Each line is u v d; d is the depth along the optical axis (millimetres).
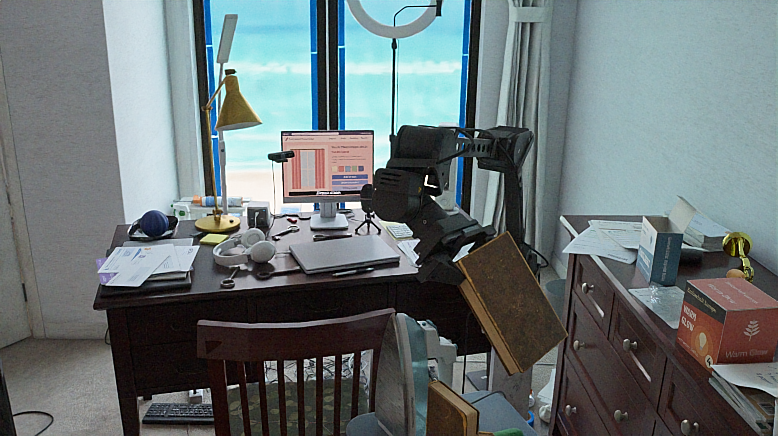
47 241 3103
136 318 2046
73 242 3109
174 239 2390
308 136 2521
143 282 2067
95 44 2831
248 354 1530
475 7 3824
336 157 2554
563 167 4025
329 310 2160
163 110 3683
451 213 2758
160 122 3629
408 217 979
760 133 2018
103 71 2868
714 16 2281
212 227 2532
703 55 2361
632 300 1746
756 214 2040
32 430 2577
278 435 1866
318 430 1682
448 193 2737
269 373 3008
